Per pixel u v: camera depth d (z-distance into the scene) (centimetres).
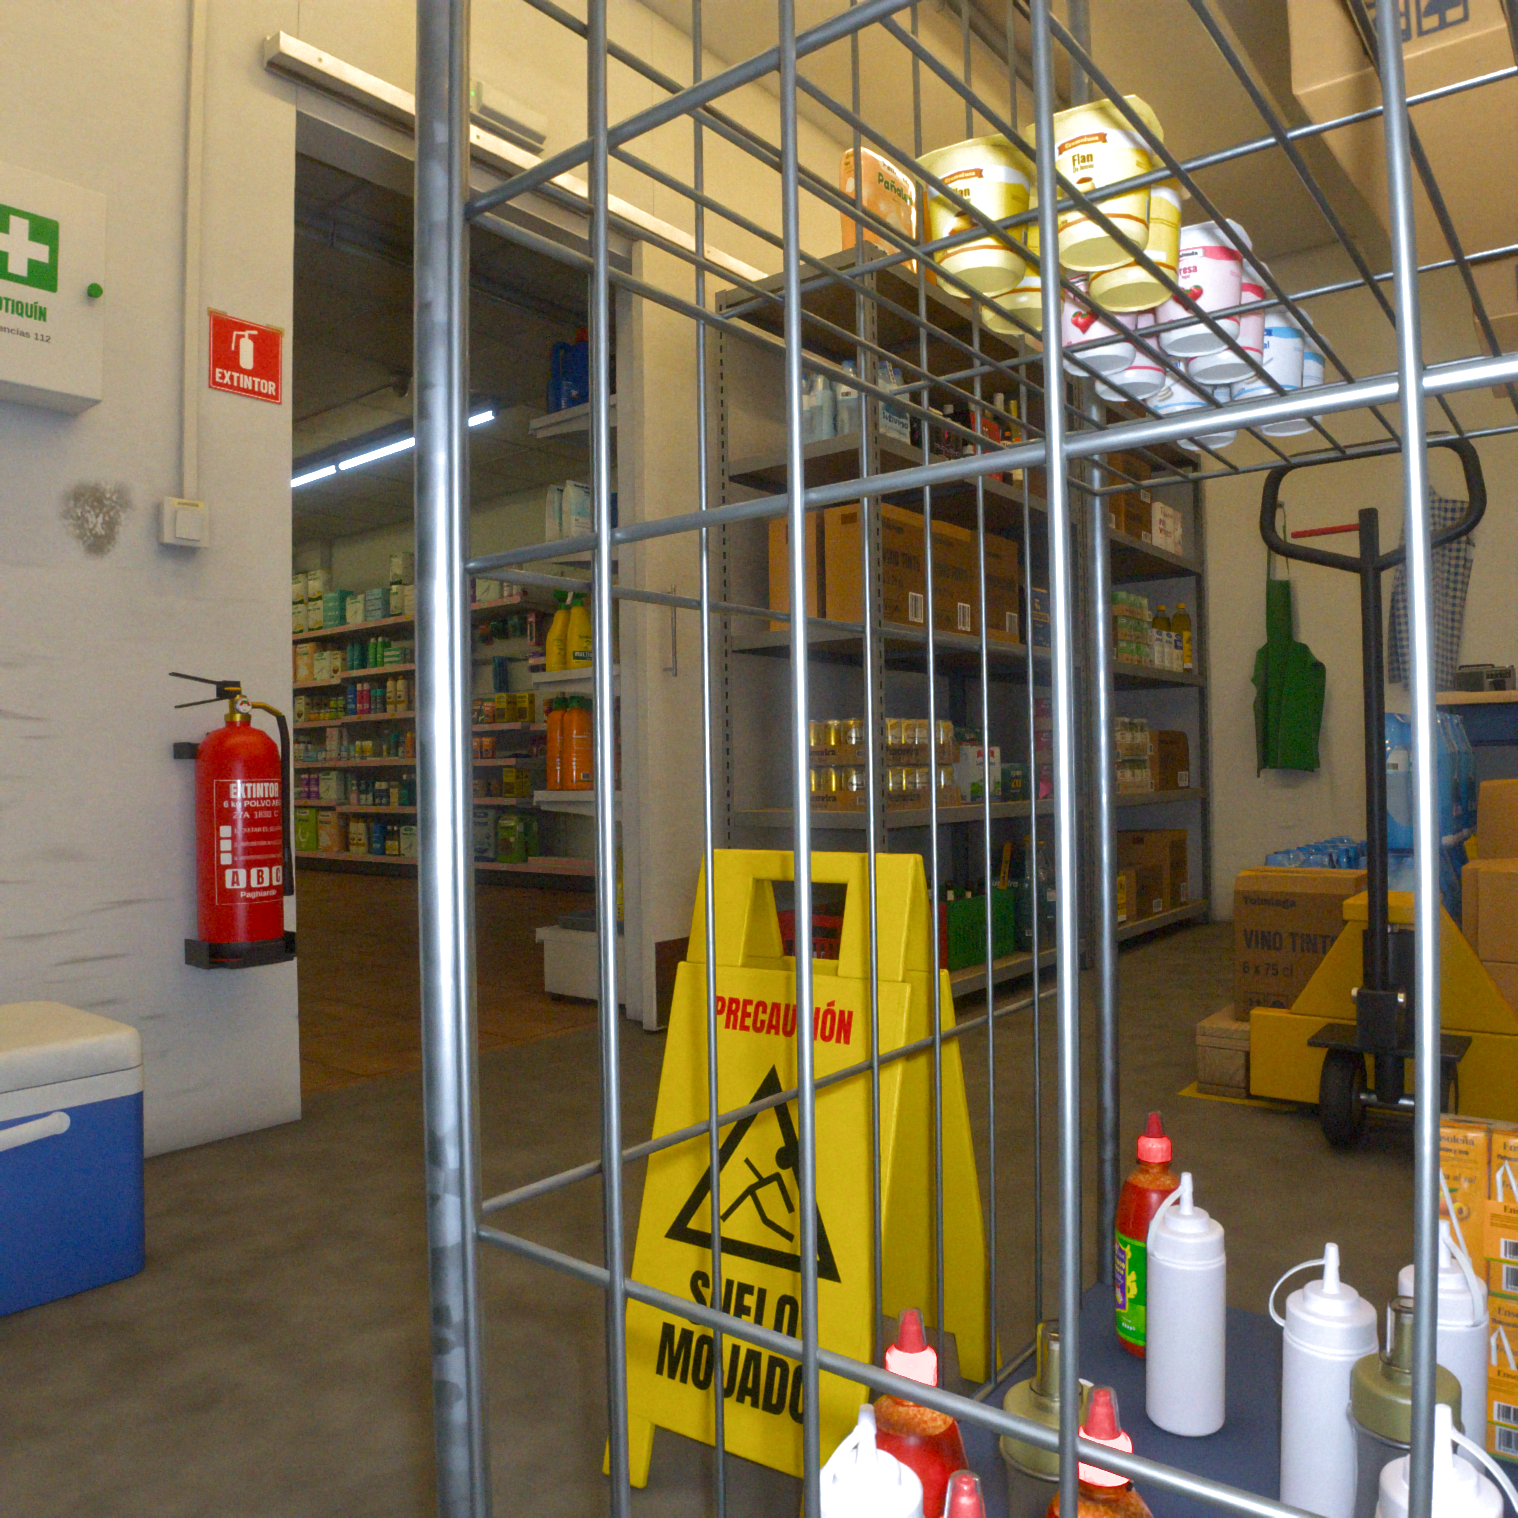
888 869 110.4
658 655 302.4
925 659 382.8
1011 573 349.4
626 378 318.6
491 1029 307.9
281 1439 114.8
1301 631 469.2
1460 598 430.1
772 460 303.6
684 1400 106.2
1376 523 187.4
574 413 340.7
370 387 560.5
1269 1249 157.4
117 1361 130.2
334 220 388.2
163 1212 177.1
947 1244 121.5
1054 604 34.0
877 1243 80.0
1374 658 187.3
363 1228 171.3
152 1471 108.6
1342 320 457.6
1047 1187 184.4
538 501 762.1
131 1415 118.7
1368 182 51.9
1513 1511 73.8
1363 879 227.7
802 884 39.7
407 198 374.9
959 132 378.1
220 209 216.4
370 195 371.8
